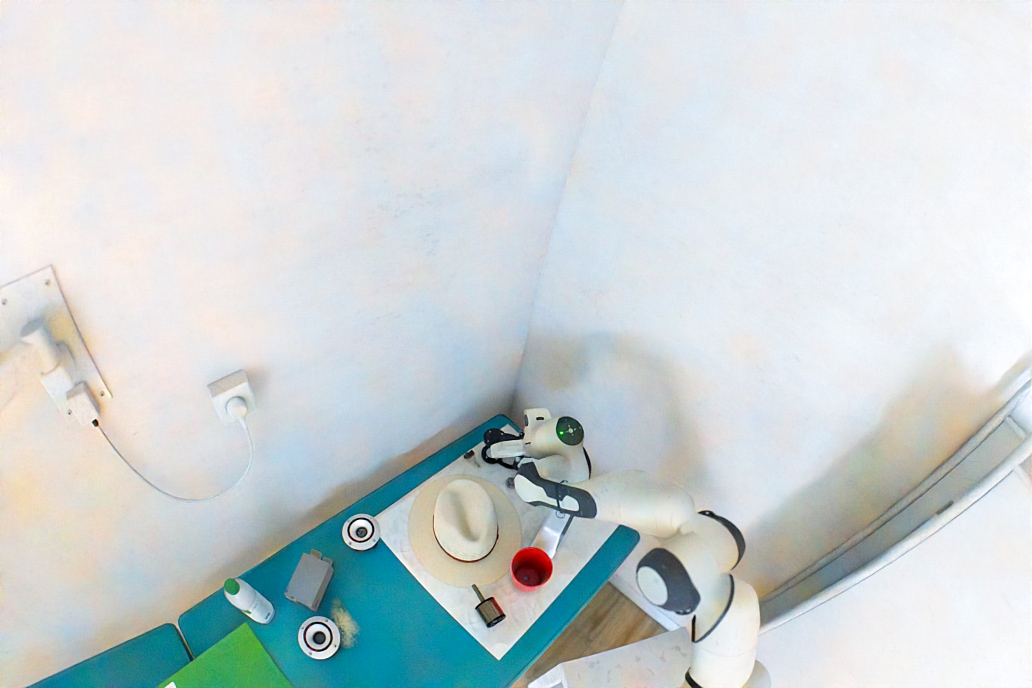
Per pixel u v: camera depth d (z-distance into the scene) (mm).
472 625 869
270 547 854
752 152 752
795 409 922
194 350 475
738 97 717
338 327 732
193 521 592
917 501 761
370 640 751
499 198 890
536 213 1028
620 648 971
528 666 853
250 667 560
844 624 735
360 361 834
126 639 442
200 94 288
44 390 230
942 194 576
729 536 670
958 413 694
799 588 1045
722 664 571
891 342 736
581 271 1132
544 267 1206
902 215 636
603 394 1271
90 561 345
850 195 679
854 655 716
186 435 518
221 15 241
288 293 593
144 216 306
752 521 1125
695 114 781
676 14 697
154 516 491
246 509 728
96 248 256
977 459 647
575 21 693
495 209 902
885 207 649
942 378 694
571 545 1124
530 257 1128
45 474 246
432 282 884
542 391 1442
